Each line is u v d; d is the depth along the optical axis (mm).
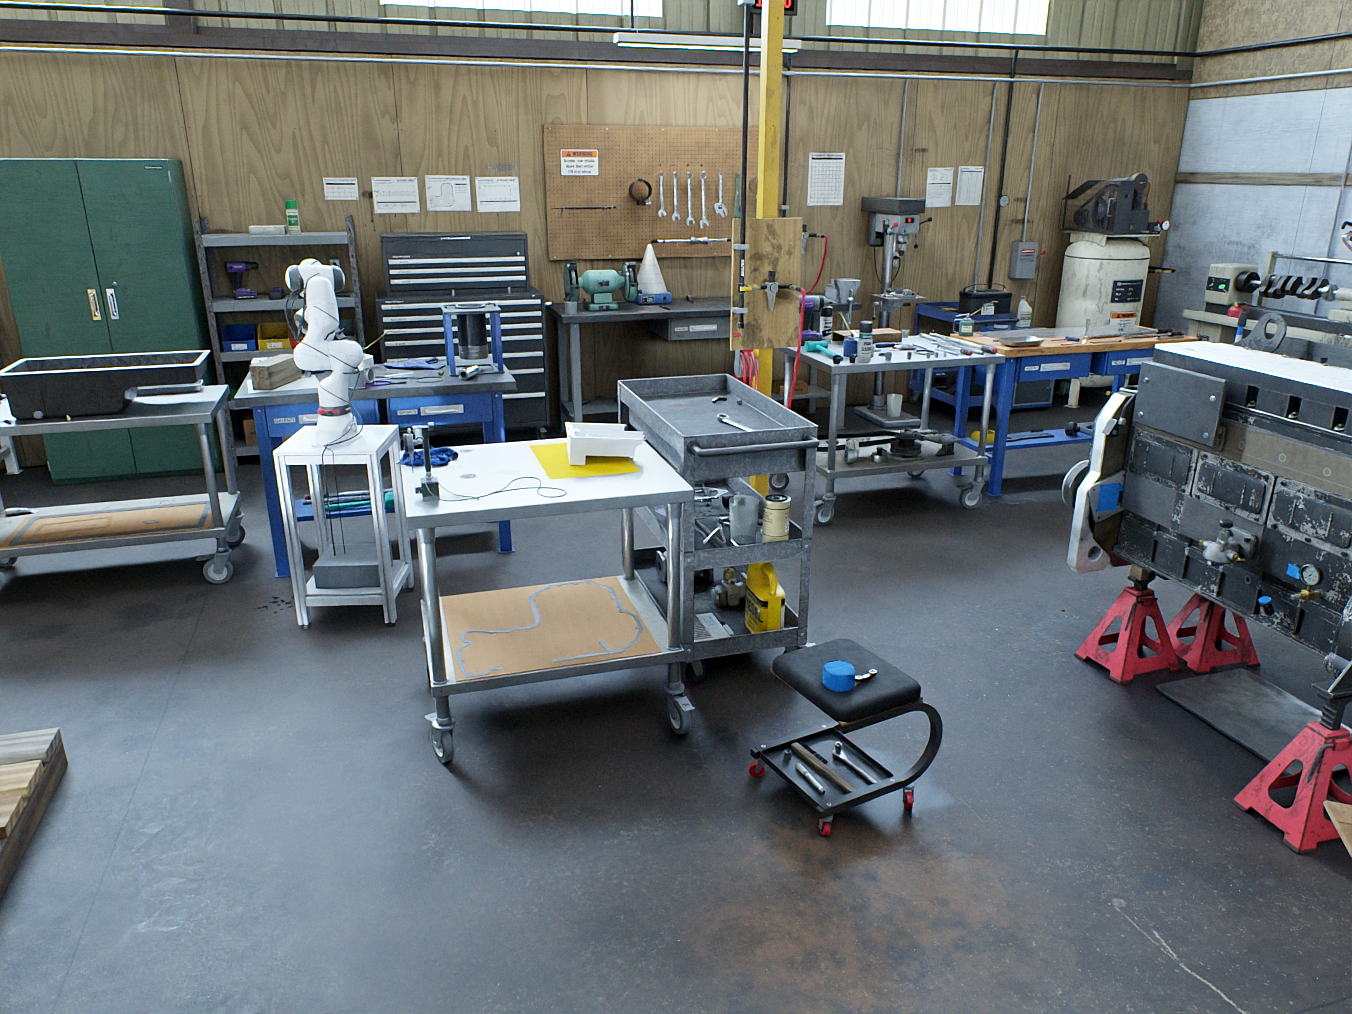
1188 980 2249
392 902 2485
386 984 2235
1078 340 5456
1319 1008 2175
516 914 2445
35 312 5401
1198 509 3227
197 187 5853
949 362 4973
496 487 2961
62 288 5402
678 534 3021
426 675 3596
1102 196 7241
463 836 2730
